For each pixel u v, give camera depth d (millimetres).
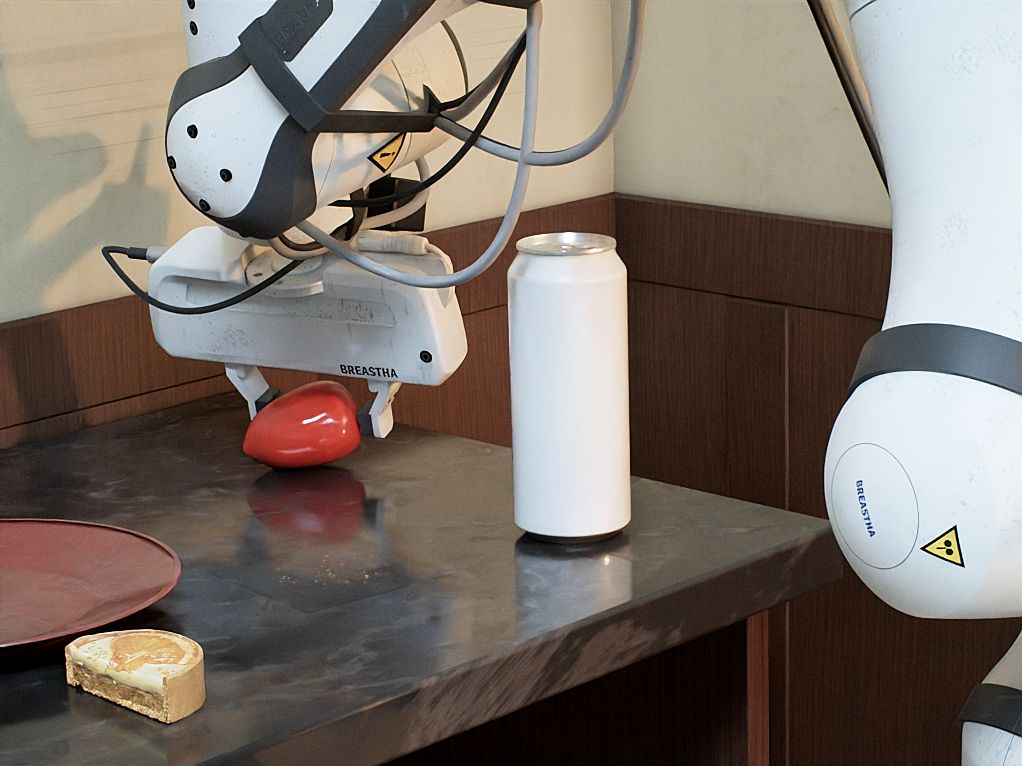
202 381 1832
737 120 2020
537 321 1445
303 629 1351
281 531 1517
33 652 1328
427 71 1451
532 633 1335
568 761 1652
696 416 2099
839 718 2057
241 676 1286
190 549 1489
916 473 978
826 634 2050
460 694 1292
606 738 1625
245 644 1331
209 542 1501
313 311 1597
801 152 1983
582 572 1429
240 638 1340
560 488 1464
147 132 1772
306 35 1335
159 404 1807
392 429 1732
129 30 1749
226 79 1381
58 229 1731
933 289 1022
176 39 1778
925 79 1039
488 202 2019
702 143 2048
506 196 2033
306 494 1590
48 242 1727
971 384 985
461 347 1594
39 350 1725
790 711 2091
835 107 1953
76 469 1658
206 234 1637
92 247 1753
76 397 1752
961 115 1029
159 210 1790
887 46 1053
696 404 2097
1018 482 972
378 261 1574
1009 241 1012
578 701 1635
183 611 1384
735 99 2017
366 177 1448
